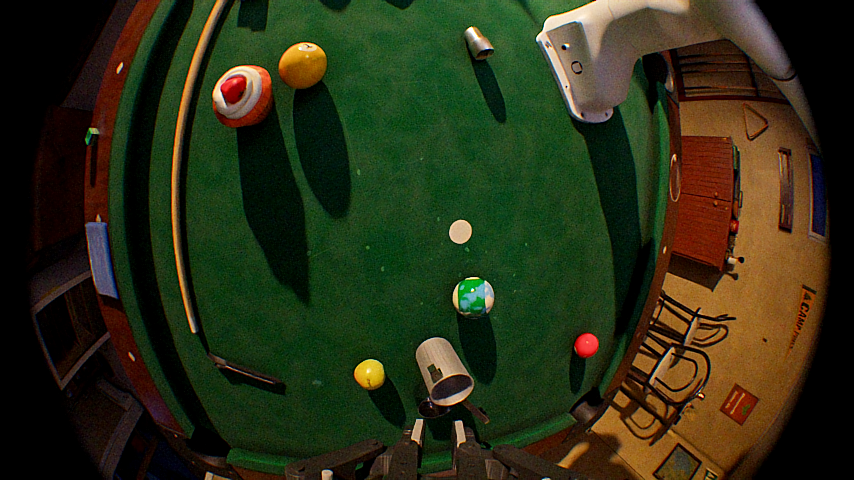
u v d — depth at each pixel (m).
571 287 0.425
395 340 0.350
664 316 1.645
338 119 0.267
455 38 0.276
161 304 0.235
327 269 0.303
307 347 0.317
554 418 0.535
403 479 0.068
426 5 0.253
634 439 1.206
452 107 0.299
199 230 0.243
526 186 0.351
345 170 0.283
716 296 1.099
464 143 0.314
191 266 0.246
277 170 0.261
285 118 0.249
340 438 0.371
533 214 0.365
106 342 0.622
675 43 0.136
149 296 0.225
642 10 0.133
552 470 0.070
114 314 0.166
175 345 0.252
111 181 0.140
